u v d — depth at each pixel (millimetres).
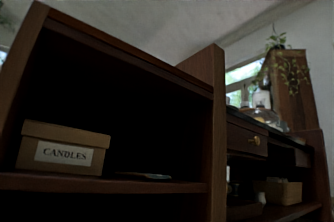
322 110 2227
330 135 2090
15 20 3677
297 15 2786
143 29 3826
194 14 3330
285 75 2032
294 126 1837
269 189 1050
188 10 3253
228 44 3883
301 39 2657
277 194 1009
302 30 2671
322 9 2475
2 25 3635
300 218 1185
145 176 341
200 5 3123
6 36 3661
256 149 650
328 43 2329
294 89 1959
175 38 4025
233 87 3682
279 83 2017
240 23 3423
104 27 3834
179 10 3271
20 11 3425
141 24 3687
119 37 4127
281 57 1997
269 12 3069
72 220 464
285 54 2110
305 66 1833
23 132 266
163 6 3212
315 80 2377
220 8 3140
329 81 2231
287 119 1875
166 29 3776
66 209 673
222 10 3177
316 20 2522
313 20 2559
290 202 986
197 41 4058
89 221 476
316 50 2445
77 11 3424
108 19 3603
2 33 3616
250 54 3406
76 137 315
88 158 324
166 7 3229
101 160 339
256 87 2279
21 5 3273
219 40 3952
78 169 310
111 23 3708
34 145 275
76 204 774
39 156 276
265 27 3246
